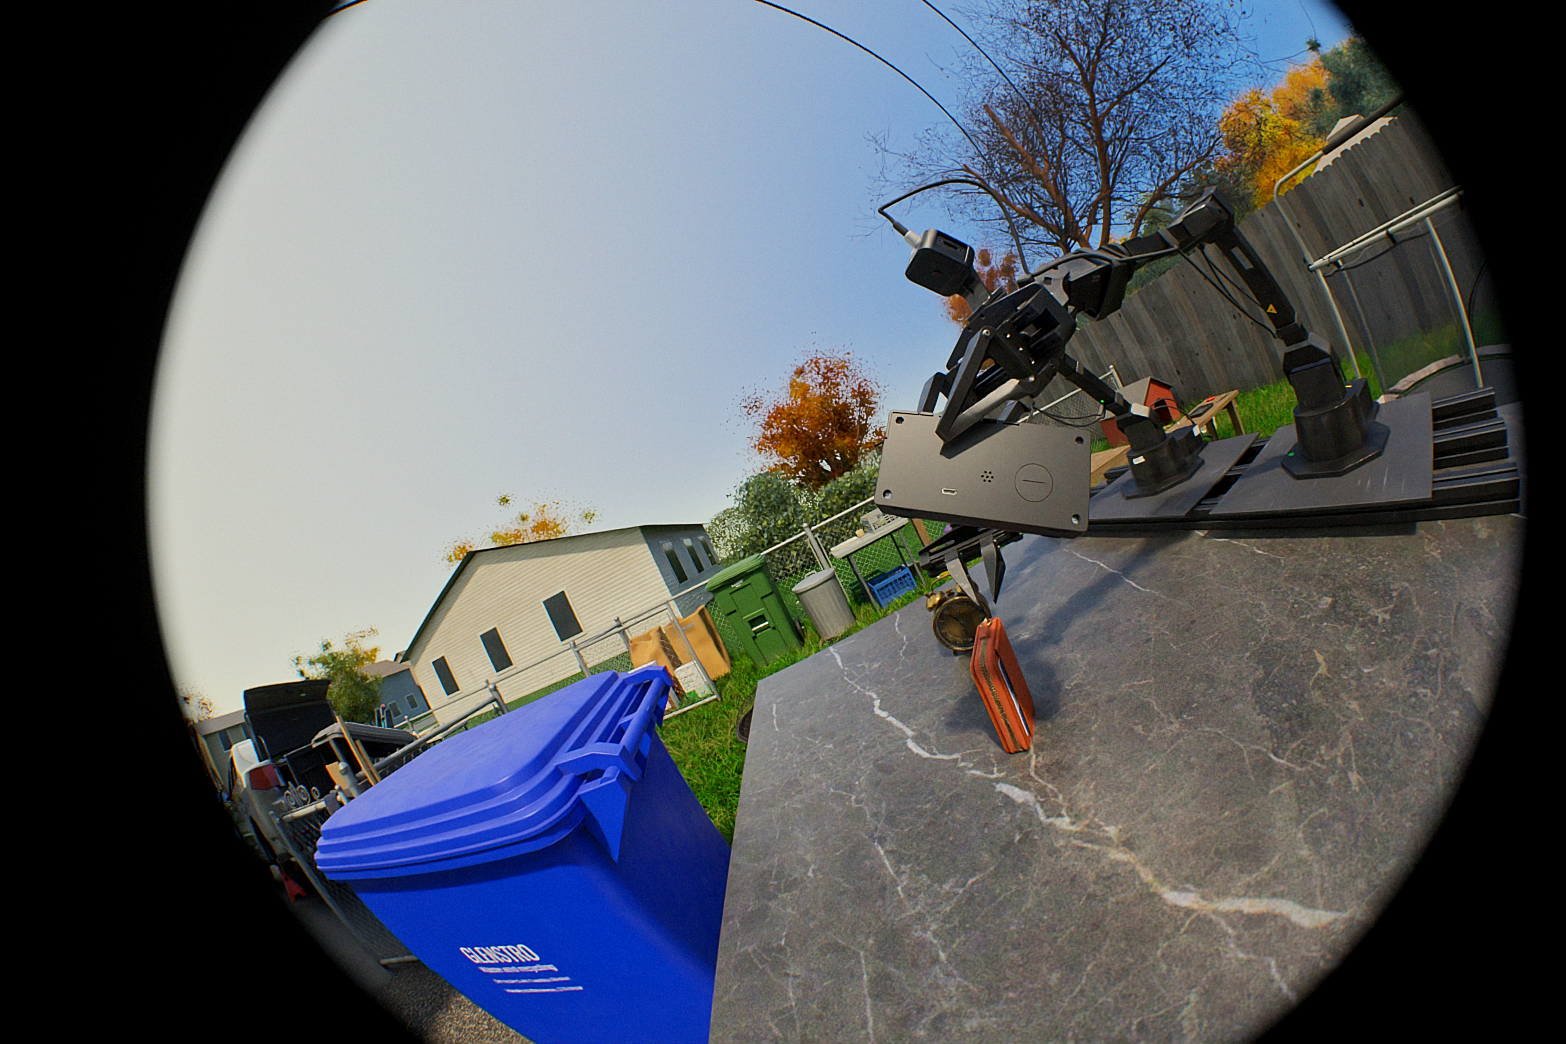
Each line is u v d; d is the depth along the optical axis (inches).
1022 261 12.01
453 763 16.66
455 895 9.78
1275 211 78.48
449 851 9.91
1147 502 27.56
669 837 23.68
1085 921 5.92
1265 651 10.11
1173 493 25.80
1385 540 7.62
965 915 8.12
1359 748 3.71
